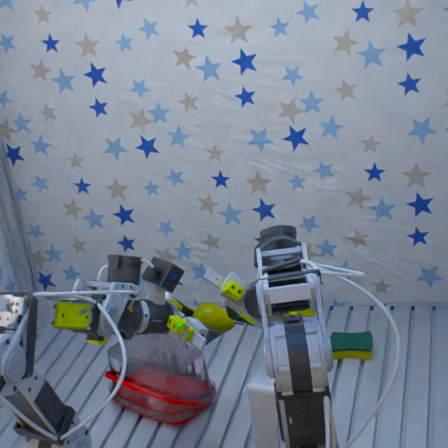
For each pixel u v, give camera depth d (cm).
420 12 160.4
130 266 142.1
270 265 134.6
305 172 179.8
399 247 181.5
